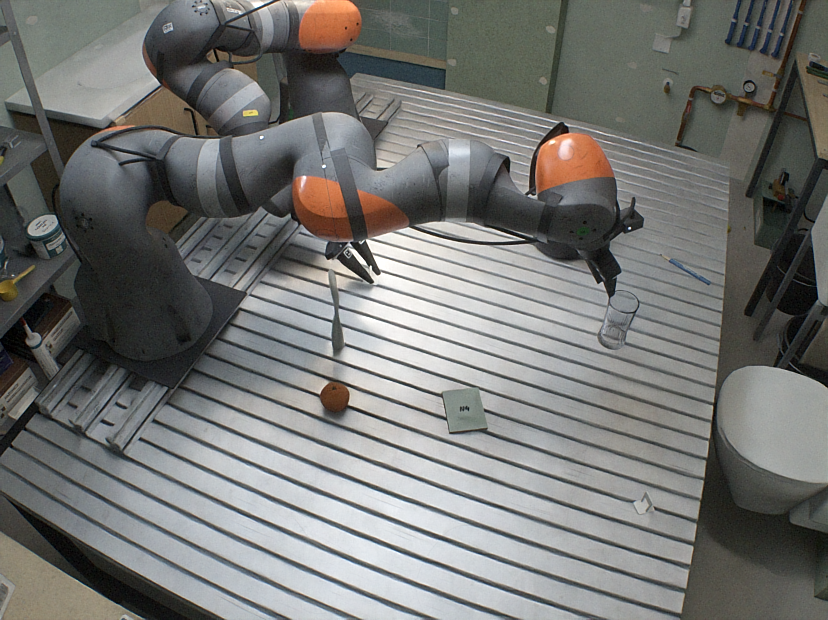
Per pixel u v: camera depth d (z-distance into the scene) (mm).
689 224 1711
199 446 1213
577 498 1156
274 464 1193
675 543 1091
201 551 1079
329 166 1005
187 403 1280
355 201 997
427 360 1373
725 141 2981
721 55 2705
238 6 1344
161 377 1265
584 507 1144
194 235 1572
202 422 1250
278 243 1556
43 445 1192
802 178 2932
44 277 1810
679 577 1046
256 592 1022
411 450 1225
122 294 1200
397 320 1448
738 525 1839
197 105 1329
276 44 1475
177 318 1290
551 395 1316
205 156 1031
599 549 1087
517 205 1005
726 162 1936
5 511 1798
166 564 1047
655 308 1490
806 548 1771
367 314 1461
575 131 2014
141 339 1264
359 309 1468
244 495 1146
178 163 1040
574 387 1330
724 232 1693
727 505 1888
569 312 1488
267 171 1053
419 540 1098
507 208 1012
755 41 2537
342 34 1545
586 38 2911
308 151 1026
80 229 1045
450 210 1034
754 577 1718
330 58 1714
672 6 2645
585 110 3172
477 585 1043
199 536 1086
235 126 1319
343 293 1501
